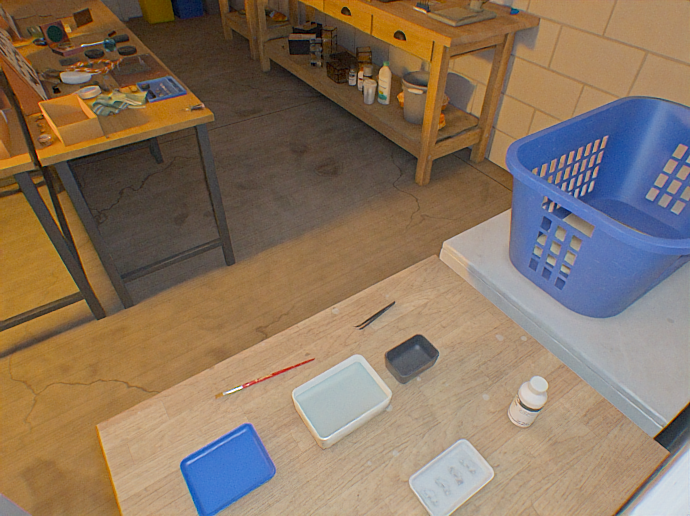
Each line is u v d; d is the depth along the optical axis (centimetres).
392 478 67.7
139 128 161.5
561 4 223.1
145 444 70.9
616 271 81.5
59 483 148.8
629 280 82.2
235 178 280.5
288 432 72.7
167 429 72.7
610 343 90.1
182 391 77.6
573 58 228.3
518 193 92.2
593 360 87.1
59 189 269.2
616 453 71.0
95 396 171.8
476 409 76.1
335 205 261.9
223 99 362.1
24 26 242.0
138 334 193.2
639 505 28.7
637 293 87.1
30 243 234.1
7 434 160.5
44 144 151.6
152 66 201.6
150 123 164.3
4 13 231.7
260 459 69.2
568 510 64.9
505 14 237.2
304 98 365.8
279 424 73.6
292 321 199.7
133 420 73.7
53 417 165.4
